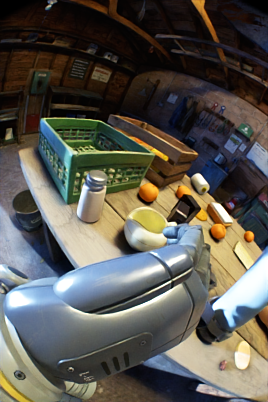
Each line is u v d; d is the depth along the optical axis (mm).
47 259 882
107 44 1183
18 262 754
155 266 54
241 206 2344
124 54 1608
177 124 2460
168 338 54
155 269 53
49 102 1585
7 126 1484
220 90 1563
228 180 2165
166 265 55
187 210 332
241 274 404
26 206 951
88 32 752
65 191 291
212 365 169
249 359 177
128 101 2841
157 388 517
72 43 864
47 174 341
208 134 2196
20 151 358
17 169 1270
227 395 272
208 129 2146
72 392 108
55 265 884
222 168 2183
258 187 1809
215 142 2186
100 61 1588
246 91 1301
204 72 1548
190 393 497
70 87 1727
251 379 132
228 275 371
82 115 2356
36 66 915
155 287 51
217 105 1776
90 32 769
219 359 181
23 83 1043
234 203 2288
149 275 51
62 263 919
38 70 989
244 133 1675
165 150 441
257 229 1788
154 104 2526
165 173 482
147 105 2618
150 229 330
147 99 2504
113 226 321
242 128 1656
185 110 2172
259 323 280
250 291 162
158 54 1549
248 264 453
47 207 275
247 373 149
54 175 316
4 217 879
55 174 313
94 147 551
